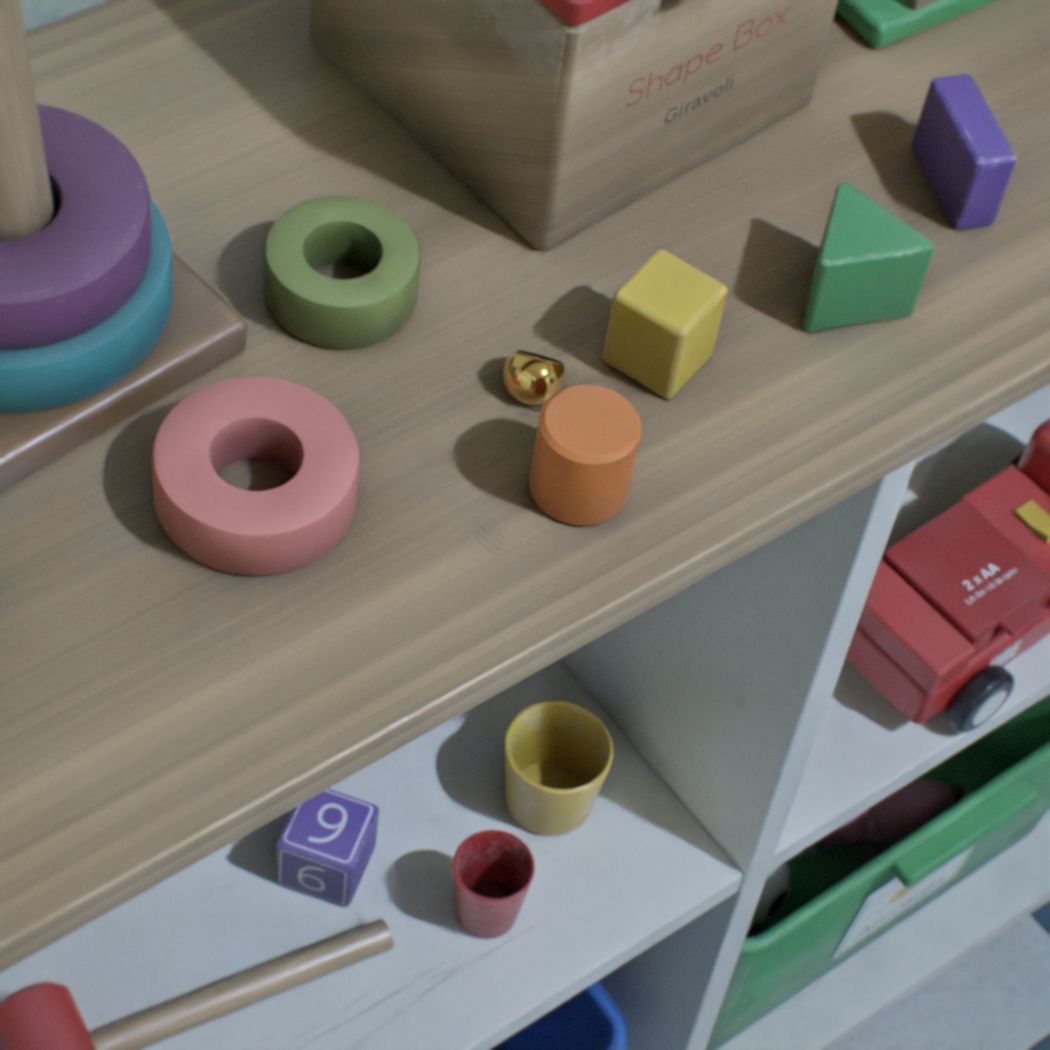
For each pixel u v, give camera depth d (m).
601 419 0.873
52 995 1.121
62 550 0.865
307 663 0.846
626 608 0.883
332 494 0.859
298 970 1.161
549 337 0.949
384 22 0.980
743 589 1.111
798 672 1.102
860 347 0.961
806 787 1.272
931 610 1.265
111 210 0.871
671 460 0.917
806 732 1.137
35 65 1.012
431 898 1.211
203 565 0.867
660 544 0.892
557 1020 1.440
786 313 0.968
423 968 1.188
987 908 1.655
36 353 0.861
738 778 1.196
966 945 1.636
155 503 0.872
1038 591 1.273
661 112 0.961
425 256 0.968
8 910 0.778
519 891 1.164
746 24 0.960
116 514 0.877
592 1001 1.390
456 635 0.859
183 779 0.813
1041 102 1.058
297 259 0.925
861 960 1.622
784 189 1.011
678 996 1.373
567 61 0.895
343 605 0.862
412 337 0.942
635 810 1.253
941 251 0.998
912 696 1.268
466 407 0.923
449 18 0.941
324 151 0.999
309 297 0.915
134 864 0.792
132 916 1.190
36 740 0.817
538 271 0.969
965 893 1.661
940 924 1.644
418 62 0.975
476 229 0.980
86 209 0.870
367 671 0.846
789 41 0.992
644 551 0.890
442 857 1.226
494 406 0.925
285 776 0.817
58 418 0.878
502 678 0.860
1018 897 1.663
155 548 0.869
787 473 0.918
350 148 1.001
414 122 1.000
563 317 0.956
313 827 1.183
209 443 0.868
